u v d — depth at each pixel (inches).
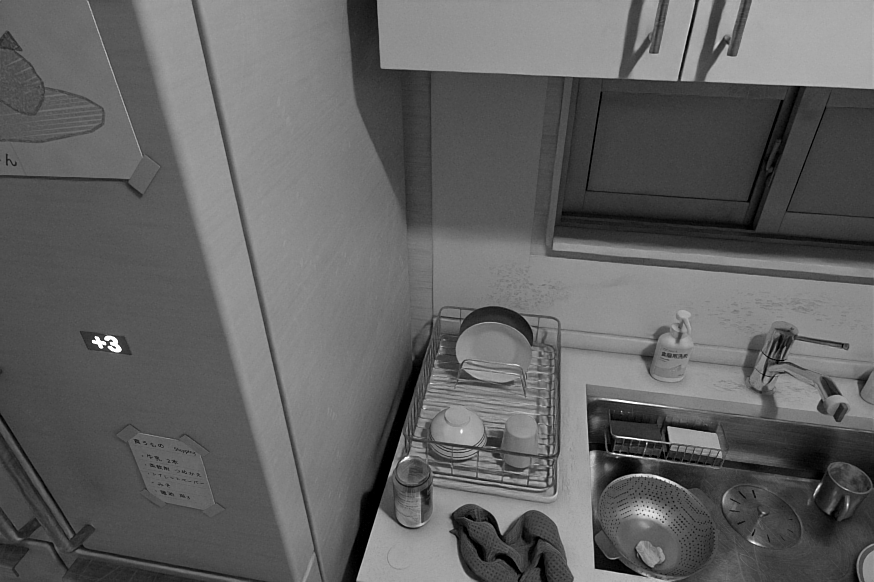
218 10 18.02
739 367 50.88
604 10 25.63
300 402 28.27
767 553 43.93
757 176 45.77
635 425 49.50
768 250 45.63
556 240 47.03
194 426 24.34
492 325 44.70
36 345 23.18
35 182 18.50
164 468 26.49
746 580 42.15
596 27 26.07
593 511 46.99
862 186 43.51
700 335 50.36
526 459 39.84
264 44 21.15
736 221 47.97
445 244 49.78
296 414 27.90
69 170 17.94
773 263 44.35
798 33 24.80
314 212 27.63
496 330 45.24
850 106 40.40
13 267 20.88
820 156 42.84
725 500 47.88
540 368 50.54
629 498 46.42
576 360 51.68
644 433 48.74
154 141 16.86
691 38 25.64
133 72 15.75
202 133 17.82
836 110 40.91
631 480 46.05
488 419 45.47
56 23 15.30
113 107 16.41
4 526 29.08
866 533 45.33
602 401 49.69
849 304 46.18
